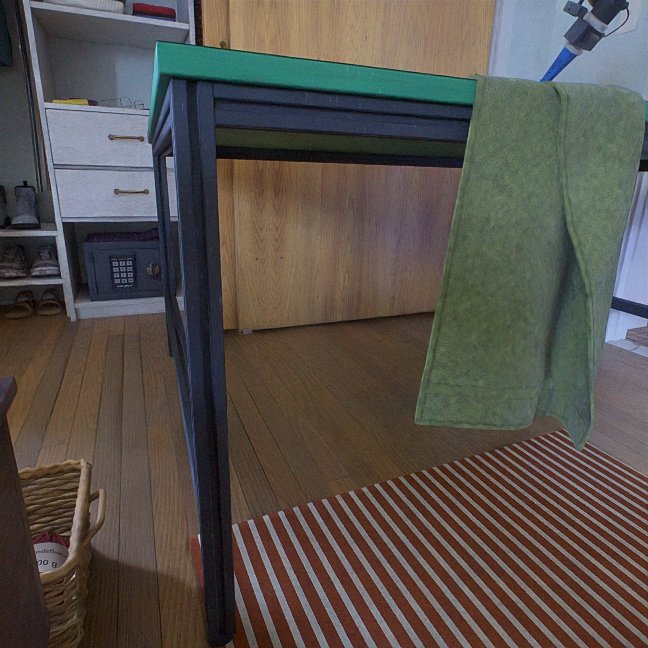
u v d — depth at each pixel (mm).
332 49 1615
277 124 436
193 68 389
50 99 1795
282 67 414
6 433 421
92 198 1772
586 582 719
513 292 565
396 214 1909
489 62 1869
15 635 391
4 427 417
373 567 735
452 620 651
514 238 548
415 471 989
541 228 558
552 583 715
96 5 1634
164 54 378
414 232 1969
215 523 555
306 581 706
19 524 432
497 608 671
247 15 1481
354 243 1873
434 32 1742
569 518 855
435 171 1921
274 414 1207
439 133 500
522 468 1000
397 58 1716
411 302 2072
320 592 688
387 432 1137
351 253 1881
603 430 1175
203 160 422
